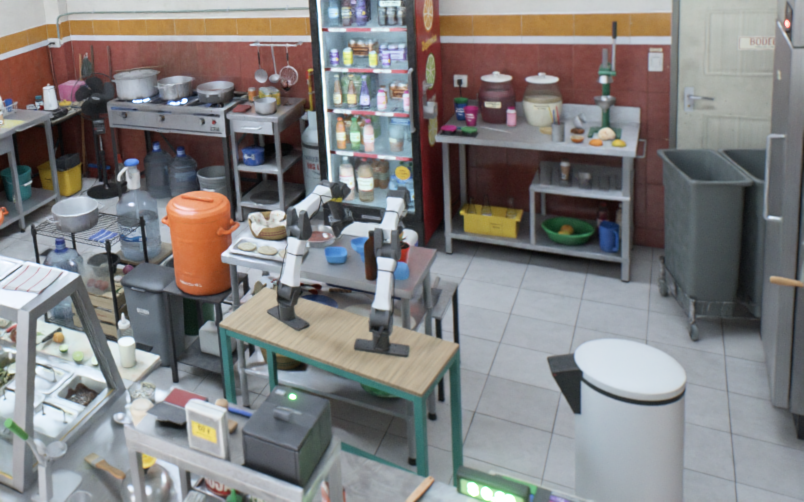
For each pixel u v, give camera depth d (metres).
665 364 2.831
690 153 4.305
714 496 3.076
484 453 3.444
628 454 2.778
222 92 6.180
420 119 5.086
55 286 2.408
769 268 3.537
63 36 7.447
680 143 4.818
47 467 2.203
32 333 2.288
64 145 7.732
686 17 4.658
